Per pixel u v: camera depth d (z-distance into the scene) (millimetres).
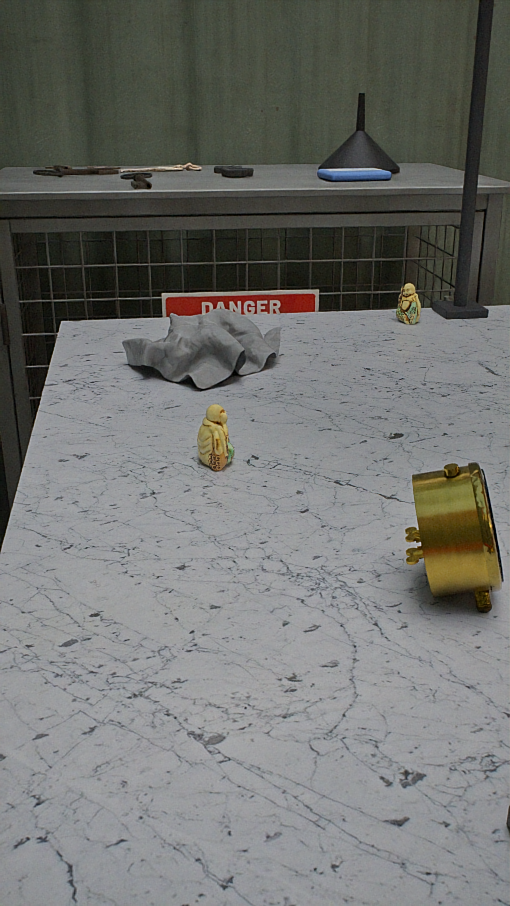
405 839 351
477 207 1313
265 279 1811
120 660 462
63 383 908
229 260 1776
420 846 348
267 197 1272
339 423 796
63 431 778
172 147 1703
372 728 412
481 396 867
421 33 1657
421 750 399
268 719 418
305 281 1810
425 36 1660
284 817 362
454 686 442
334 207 1288
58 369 955
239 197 1239
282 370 950
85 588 530
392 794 373
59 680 447
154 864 340
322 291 1823
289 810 365
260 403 848
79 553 571
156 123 1662
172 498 648
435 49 1670
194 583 535
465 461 713
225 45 1625
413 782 380
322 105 1685
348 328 1121
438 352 1015
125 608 509
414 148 1735
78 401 854
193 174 1465
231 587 531
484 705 428
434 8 1643
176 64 1648
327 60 1655
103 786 378
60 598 520
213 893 327
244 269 1786
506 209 1803
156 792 375
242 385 901
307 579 539
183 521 613
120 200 1250
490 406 839
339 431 777
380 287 1856
